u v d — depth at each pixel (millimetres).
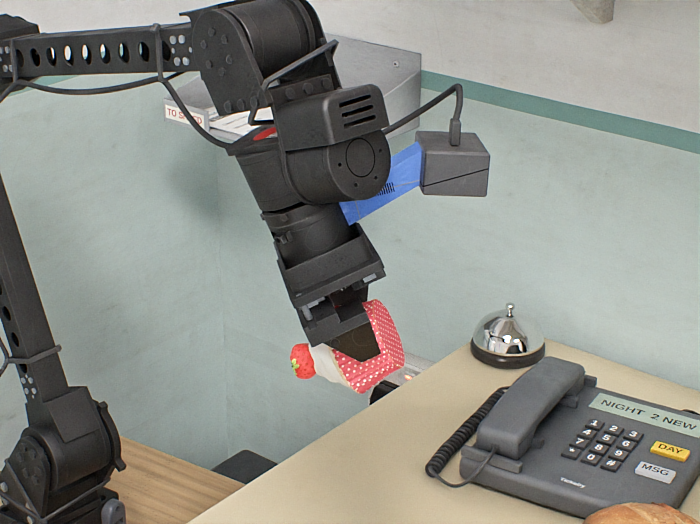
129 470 1581
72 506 1379
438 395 1446
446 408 1422
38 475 1313
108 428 1343
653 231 1449
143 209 1768
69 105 1622
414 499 1271
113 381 1812
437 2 1531
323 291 939
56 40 1105
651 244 1456
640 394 1450
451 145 951
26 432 1331
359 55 1623
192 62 979
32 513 1333
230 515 1246
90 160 1672
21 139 1578
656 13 1363
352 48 1627
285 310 1865
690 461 1278
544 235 1542
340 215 962
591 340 1549
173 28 986
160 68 1001
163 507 1514
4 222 1310
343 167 892
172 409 1924
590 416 1351
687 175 1401
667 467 1268
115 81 1669
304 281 946
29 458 1323
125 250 1763
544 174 1515
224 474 1876
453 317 1672
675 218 1426
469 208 1599
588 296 1531
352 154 897
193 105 1648
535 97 1489
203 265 1892
